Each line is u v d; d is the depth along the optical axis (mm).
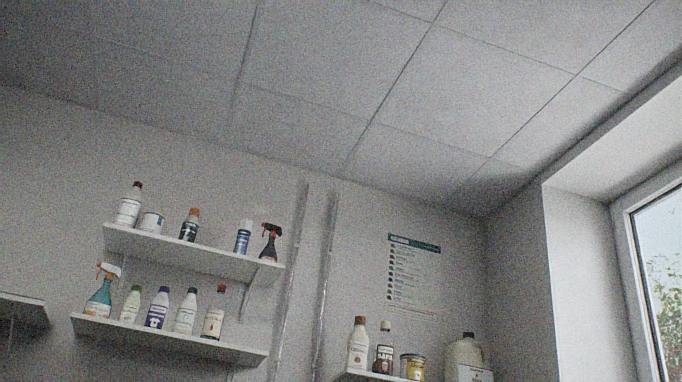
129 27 2141
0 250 2185
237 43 2149
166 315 2149
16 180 2335
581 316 2314
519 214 2747
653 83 2073
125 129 2612
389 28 2004
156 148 2618
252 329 2359
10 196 2296
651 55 1976
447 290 2767
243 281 2436
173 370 2182
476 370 2398
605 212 2657
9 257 2184
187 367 2204
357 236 2746
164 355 2198
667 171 2359
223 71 2292
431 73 2170
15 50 2324
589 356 2231
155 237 2154
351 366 2266
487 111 2320
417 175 2778
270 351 2340
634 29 1890
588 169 2478
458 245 2921
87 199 2395
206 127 2633
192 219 2322
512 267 2682
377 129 2503
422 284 2734
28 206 2300
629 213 2555
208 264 2317
